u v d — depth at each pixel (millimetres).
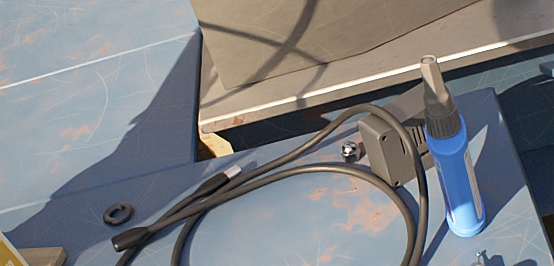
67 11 966
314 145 668
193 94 781
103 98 816
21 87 872
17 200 737
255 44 711
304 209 637
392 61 702
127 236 640
